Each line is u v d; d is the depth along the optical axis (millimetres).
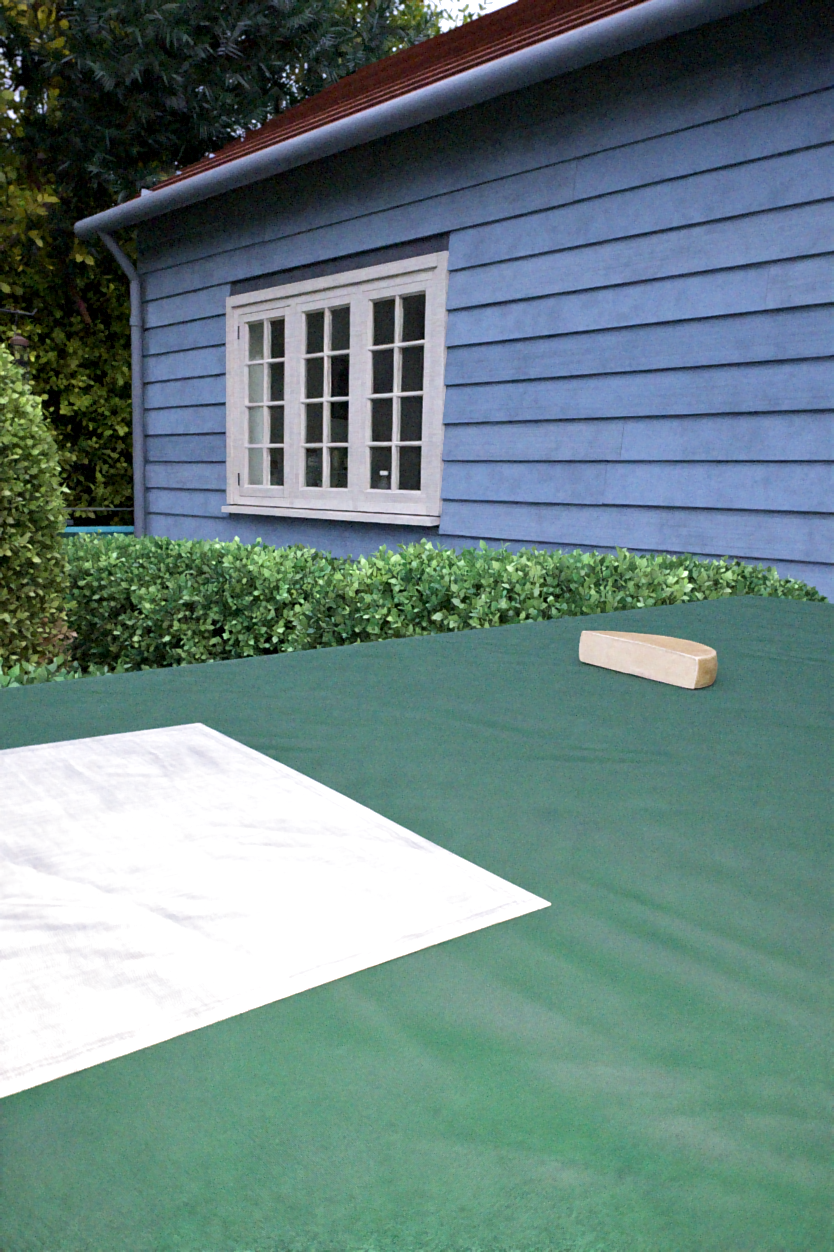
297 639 2074
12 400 2268
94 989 298
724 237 3183
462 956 328
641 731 644
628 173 3412
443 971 317
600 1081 260
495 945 336
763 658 949
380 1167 225
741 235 3141
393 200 4249
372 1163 226
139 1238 202
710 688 794
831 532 3018
